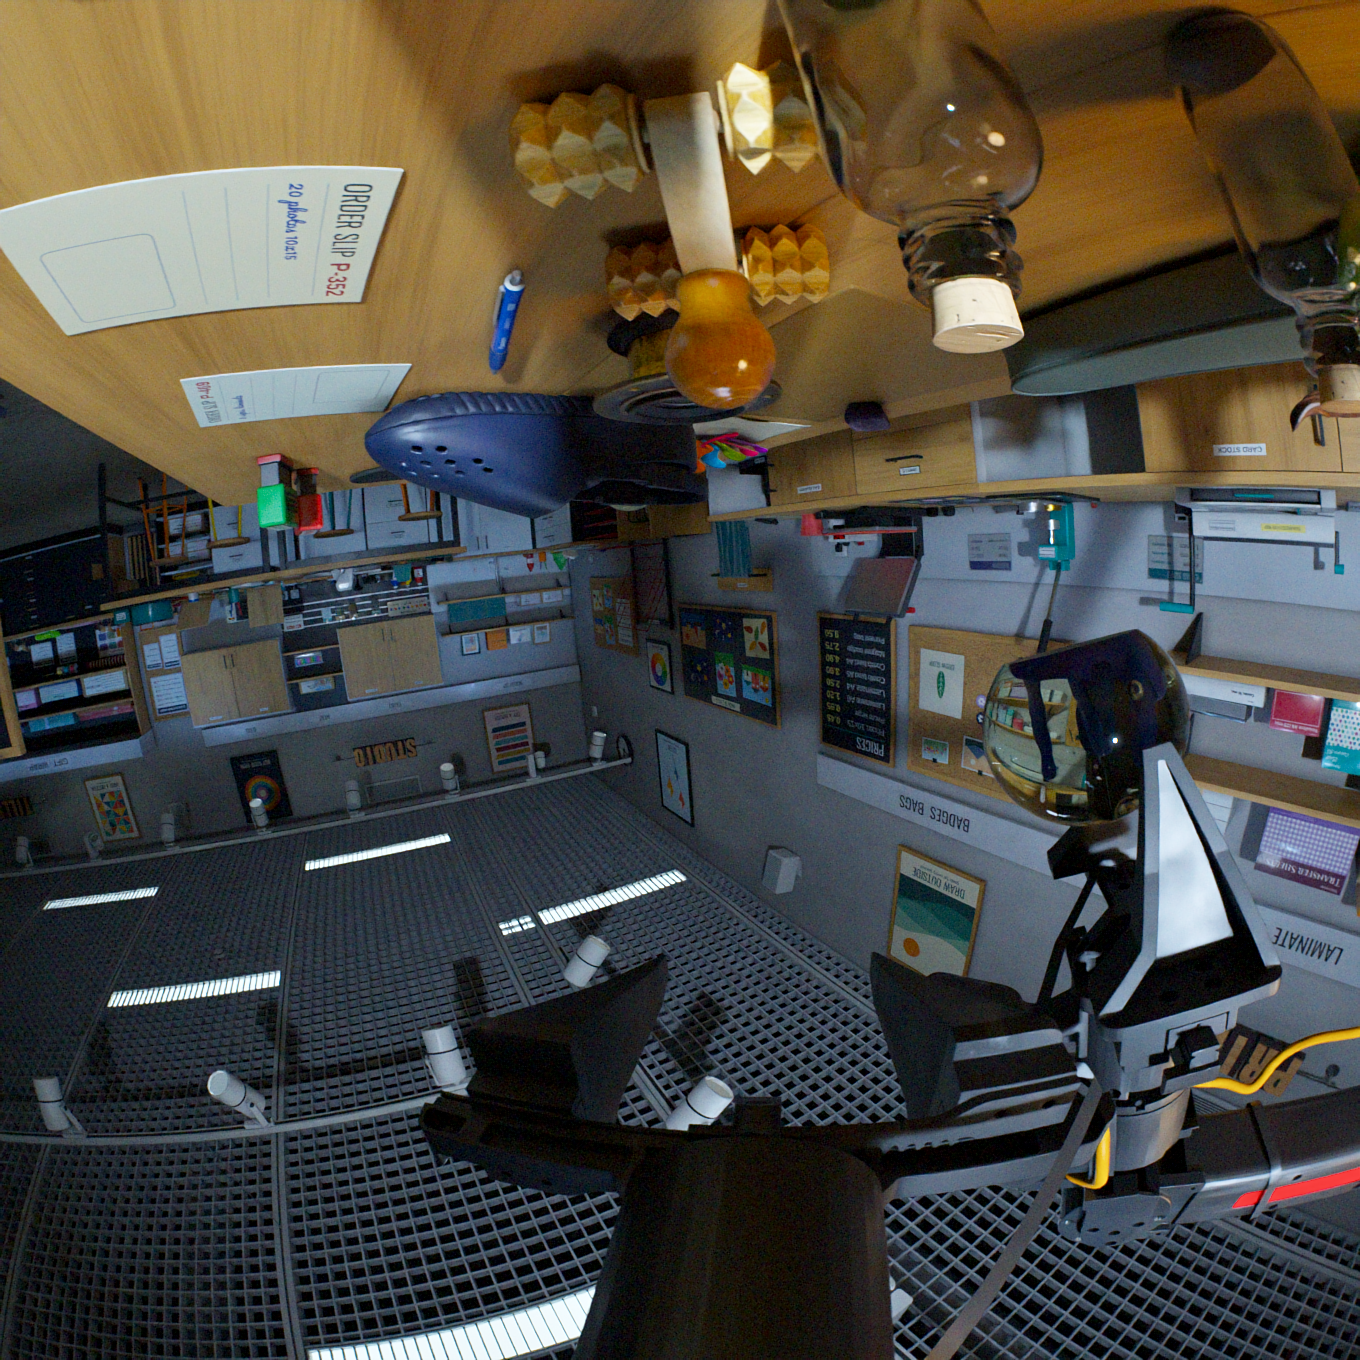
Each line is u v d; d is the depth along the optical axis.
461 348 0.294
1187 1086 0.090
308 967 3.271
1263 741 1.211
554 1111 0.115
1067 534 1.561
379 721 5.712
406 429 0.357
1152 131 0.084
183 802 4.628
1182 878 0.125
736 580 3.696
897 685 2.690
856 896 3.135
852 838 3.116
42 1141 0.805
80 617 3.670
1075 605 1.818
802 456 2.078
